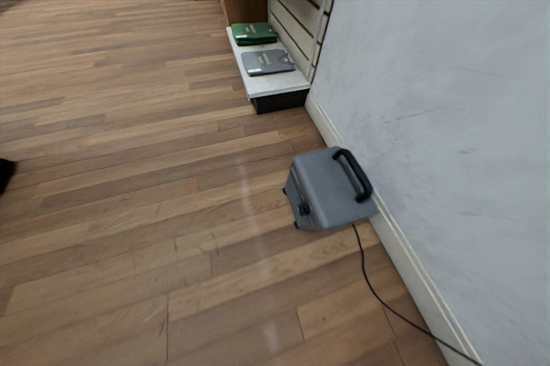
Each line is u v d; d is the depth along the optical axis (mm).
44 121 647
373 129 387
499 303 233
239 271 412
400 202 367
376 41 315
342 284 405
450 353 325
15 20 1161
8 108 681
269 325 362
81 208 477
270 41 773
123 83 785
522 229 192
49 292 375
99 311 362
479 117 204
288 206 501
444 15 208
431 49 233
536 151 167
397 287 405
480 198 225
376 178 423
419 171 303
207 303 378
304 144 625
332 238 459
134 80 799
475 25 184
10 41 991
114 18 1188
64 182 516
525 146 174
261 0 840
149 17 1208
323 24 443
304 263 426
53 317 353
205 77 826
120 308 367
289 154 599
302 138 639
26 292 373
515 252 203
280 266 420
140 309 367
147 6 1326
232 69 870
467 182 235
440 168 266
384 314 378
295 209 413
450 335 315
